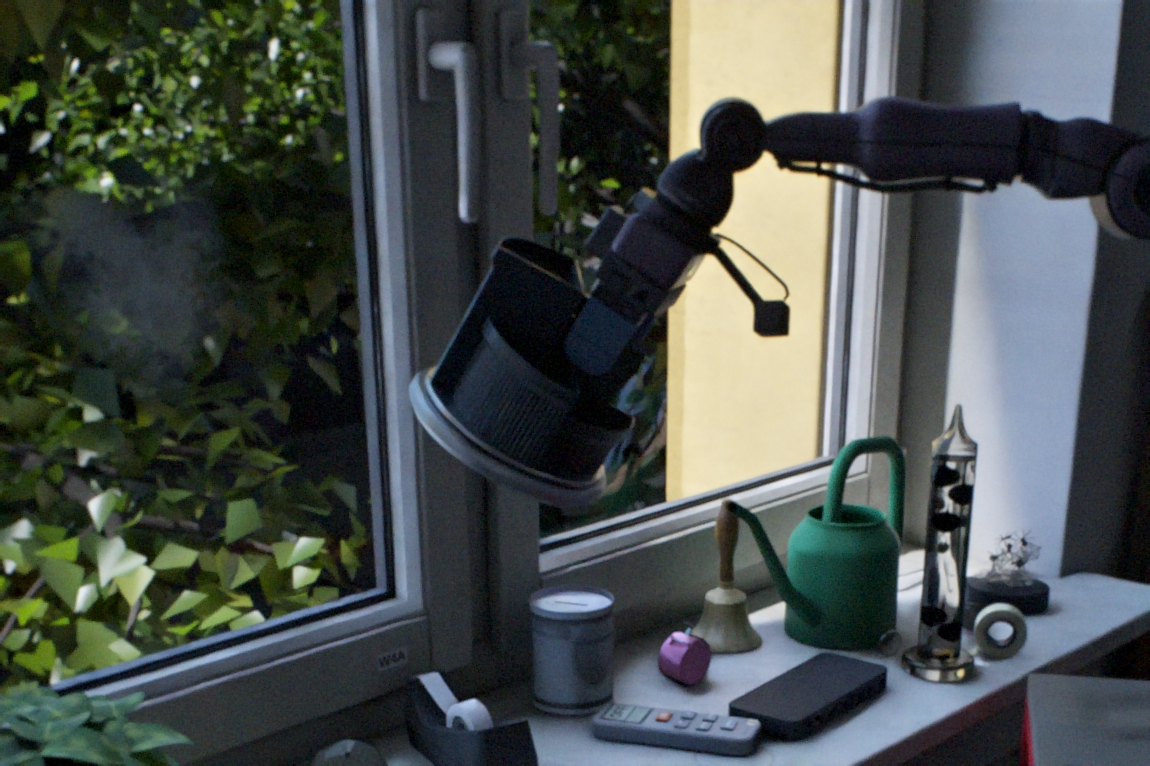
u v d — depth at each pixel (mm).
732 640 1804
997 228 1976
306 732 1532
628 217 1240
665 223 1208
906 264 2012
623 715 1589
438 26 1385
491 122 1470
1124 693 1641
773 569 1714
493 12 1438
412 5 1373
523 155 1508
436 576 1570
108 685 1369
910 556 2135
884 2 1863
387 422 1514
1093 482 2061
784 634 1860
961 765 2004
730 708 1610
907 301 2075
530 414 1207
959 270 2025
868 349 2018
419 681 1546
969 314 2034
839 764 1537
